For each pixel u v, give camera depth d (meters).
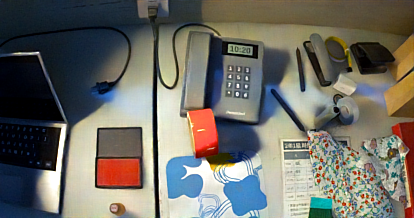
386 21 0.811
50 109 0.611
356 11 0.774
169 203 0.615
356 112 0.663
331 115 0.628
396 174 0.643
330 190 0.646
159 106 0.707
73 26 0.770
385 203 0.610
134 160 0.637
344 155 0.672
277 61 0.781
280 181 0.654
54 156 0.620
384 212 0.601
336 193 0.644
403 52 0.727
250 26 0.822
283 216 0.621
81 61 0.741
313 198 0.635
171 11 0.763
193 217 0.606
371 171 0.636
